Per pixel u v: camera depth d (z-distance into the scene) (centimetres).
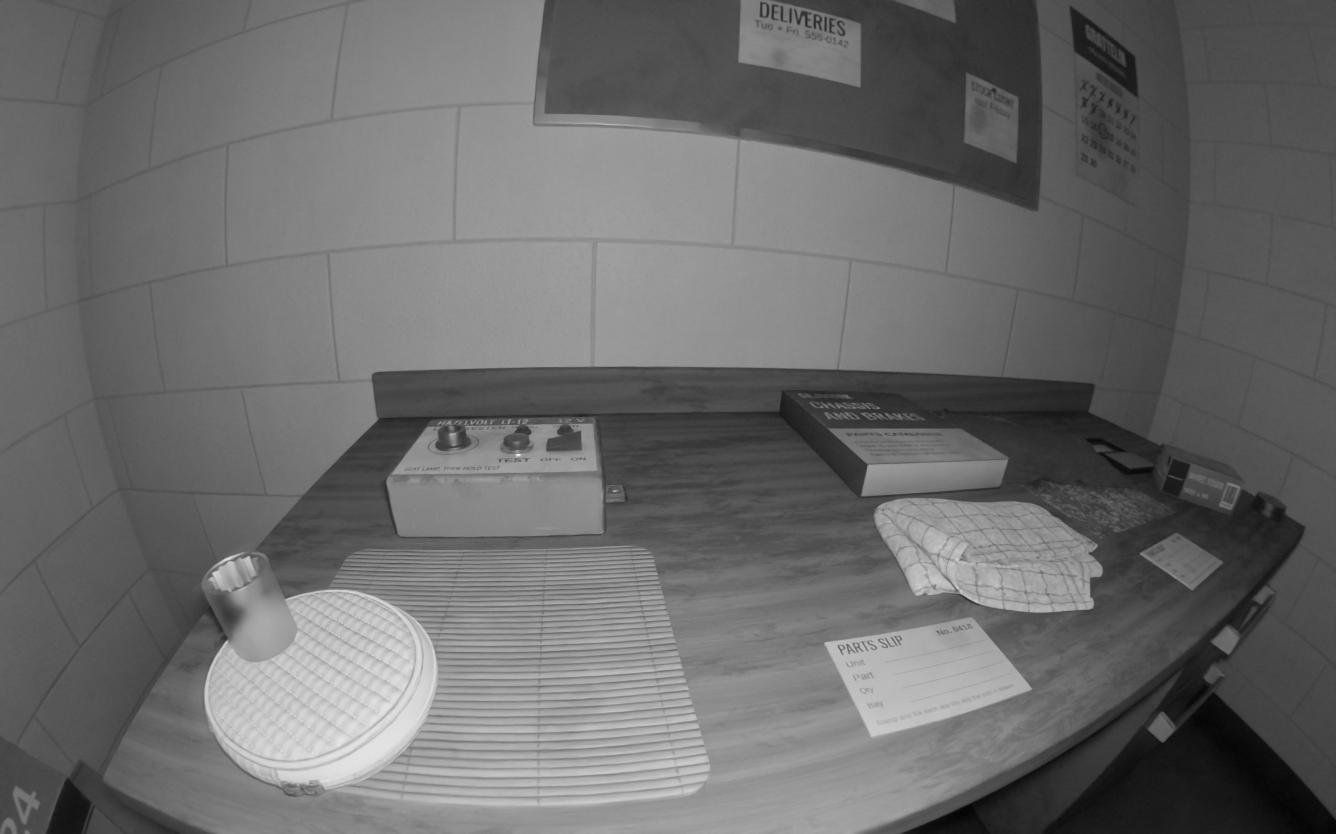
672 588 36.2
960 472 53.0
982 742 22.0
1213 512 47.4
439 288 64.0
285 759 14.8
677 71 57.7
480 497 38.5
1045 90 68.6
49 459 38.2
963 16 59.4
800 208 70.2
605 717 24.2
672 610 33.9
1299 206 49.2
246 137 47.3
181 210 47.5
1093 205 80.1
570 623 31.3
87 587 44.6
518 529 40.3
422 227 60.3
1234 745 61.0
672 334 73.6
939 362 85.2
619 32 54.0
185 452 61.0
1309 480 56.2
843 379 78.9
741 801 19.9
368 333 63.7
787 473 56.9
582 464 41.6
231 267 54.0
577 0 50.9
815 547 42.4
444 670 25.8
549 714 24.0
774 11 55.9
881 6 57.5
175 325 53.6
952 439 58.9
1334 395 48.2
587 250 66.7
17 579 25.9
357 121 52.0
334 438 67.7
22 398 30.9
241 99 44.5
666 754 22.2
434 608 30.8
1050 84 68.2
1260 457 72.6
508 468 39.8
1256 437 74.0
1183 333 97.1
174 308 52.7
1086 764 50.9
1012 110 67.4
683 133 63.0
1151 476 60.1
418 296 63.6
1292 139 43.9
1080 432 80.1
